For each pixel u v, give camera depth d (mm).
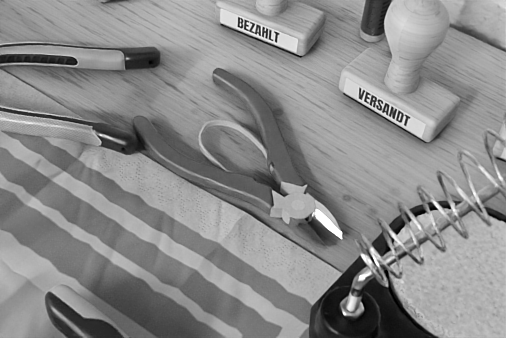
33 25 465
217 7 460
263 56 458
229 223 376
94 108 424
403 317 338
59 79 437
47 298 328
